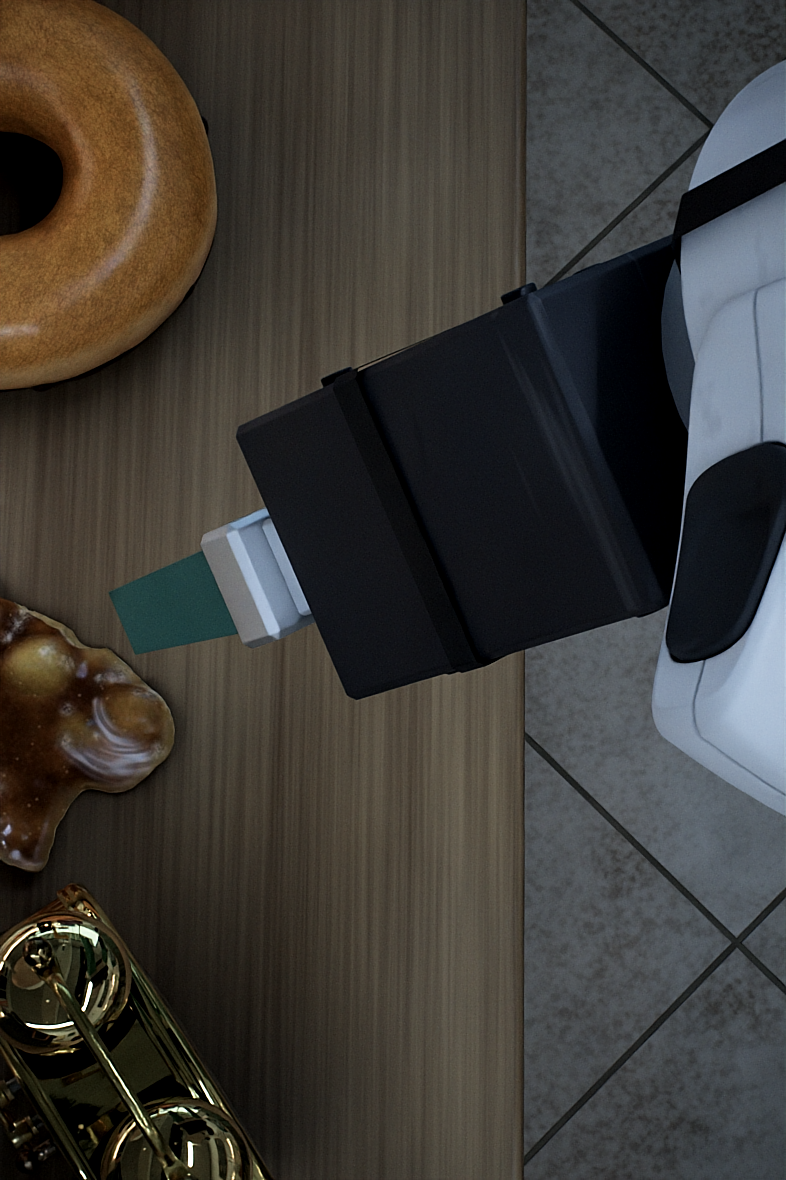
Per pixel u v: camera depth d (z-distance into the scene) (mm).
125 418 755
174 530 748
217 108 777
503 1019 719
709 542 437
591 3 1772
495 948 723
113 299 723
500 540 498
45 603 742
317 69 780
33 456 752
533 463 485
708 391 445
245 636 554
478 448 494
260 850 728
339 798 731
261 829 729
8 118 746
